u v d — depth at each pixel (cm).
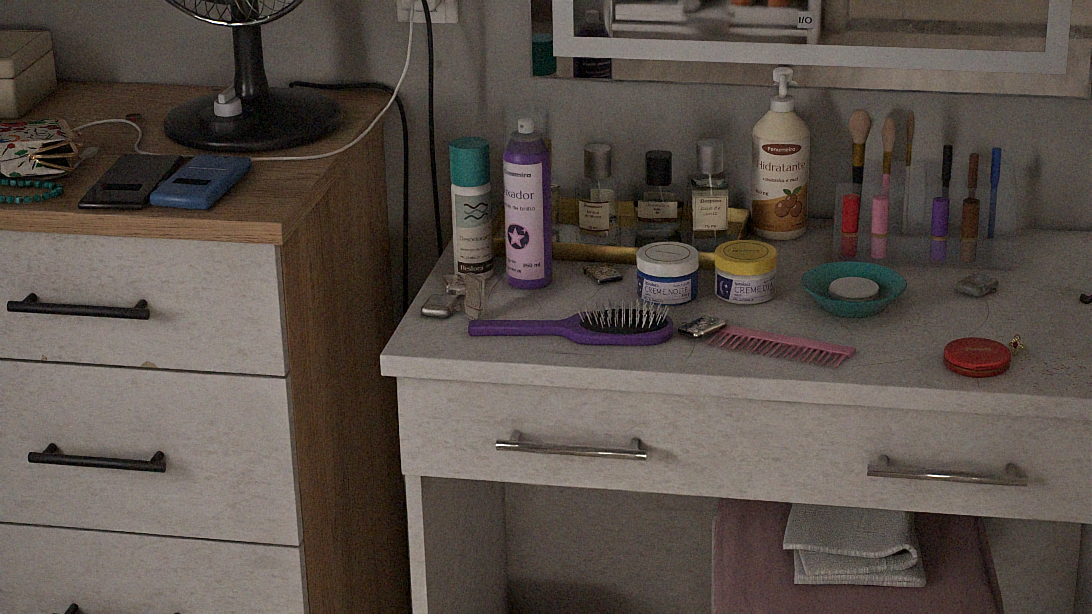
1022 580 259.5
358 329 245.4
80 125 240.2
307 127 232.4
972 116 238.2
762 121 235.9
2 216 215.0
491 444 215.2
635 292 225.9
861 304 215.1
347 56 249.8
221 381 219.5
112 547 231.1
